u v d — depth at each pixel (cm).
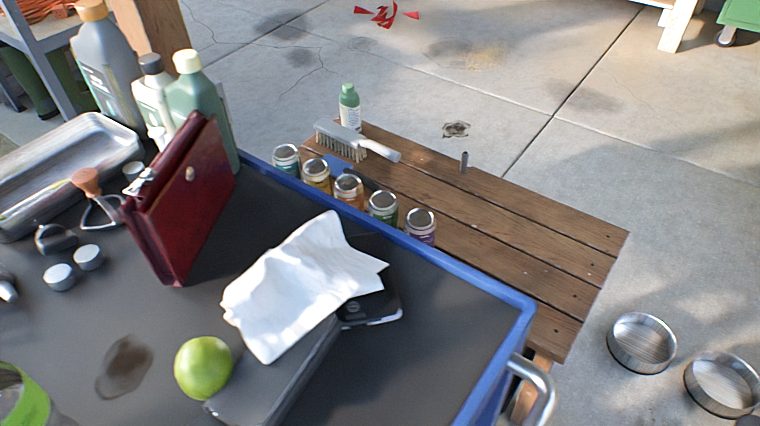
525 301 59.7
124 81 77.4
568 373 139.2
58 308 61.8
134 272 65.5
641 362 135.6
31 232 70.9
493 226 117.3
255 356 53.1
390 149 126.1
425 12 301.2
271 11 306.5
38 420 39.9
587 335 147.3
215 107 69.8
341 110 138.4
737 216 179.4
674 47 258.7
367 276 59.4
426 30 284.8
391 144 139.7
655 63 254.5
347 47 272.7
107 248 68.5
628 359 137.7
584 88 239.7
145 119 79.6
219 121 71.4
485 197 124.2
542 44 270.7
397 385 54.0
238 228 70.6
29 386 39.5
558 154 205.6
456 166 132.6
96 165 74.8
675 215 180.4
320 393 53.5
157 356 56.9
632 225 177.4
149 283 64.2
